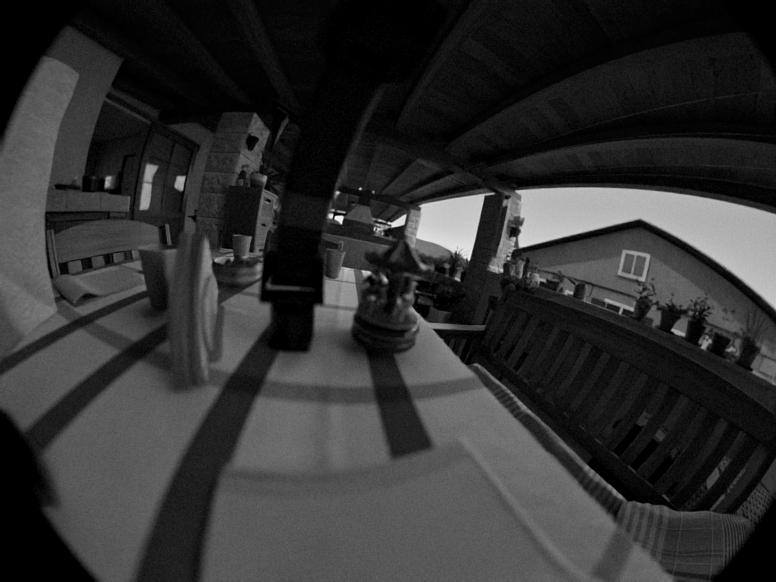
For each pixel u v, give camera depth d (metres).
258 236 1.434
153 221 1.005
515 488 0.076
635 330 0.672
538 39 0.284
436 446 0.119
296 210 0.146
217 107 0.837
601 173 0.989
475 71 0.666
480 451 0.115
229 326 0.189
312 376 0.169
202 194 1.073
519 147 1.340
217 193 1.142
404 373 0.216
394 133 1.577
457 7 0.260
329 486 0.069
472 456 0.108
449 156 1.822
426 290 4.190
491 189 2.225
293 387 0.145
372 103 0.107
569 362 0.454
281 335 0.185
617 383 0.700
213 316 0.161
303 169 0.124
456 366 0.251
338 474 0.081
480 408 0.170
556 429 0.803
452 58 0.610
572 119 0.678
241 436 0.077
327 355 0.212
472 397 0.187
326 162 0.129
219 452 0.057
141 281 0.151
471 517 0.058
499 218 2.205
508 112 0.854
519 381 0.594
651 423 0.142
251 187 1.213
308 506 0.052
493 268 2.377
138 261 0.202
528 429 0.415
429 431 0.135
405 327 0.235
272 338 0.191
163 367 0.079
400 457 0.105
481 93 0.852
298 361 0.184
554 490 0.065
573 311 0.499
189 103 0.609
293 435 0.098
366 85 0.092
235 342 0.167
